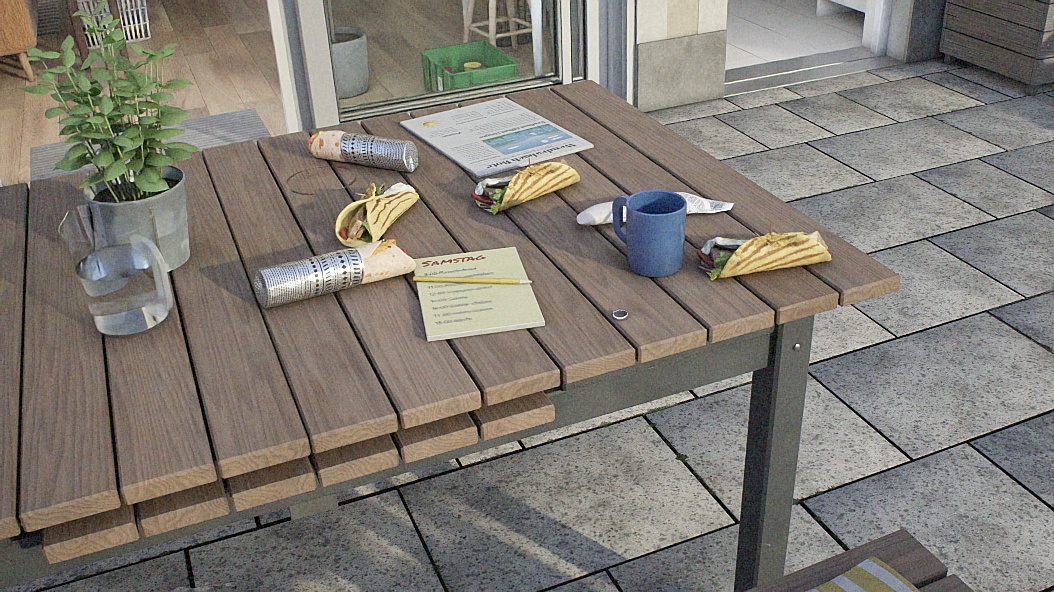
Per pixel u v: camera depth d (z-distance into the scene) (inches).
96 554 45.11
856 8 193.13
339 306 53.21
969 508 79.60
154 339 50.94
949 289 109.09
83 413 45.63
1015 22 158.53
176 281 56.17
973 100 159.25
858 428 89.05
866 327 103.19
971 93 162.12
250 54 197.79
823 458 85.76
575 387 51.39
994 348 98.89
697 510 80.93
